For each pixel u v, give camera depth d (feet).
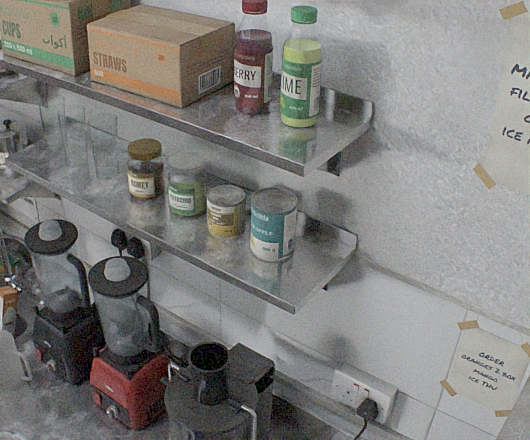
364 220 4.158
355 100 3.763
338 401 5.124
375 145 3.852
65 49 4.154
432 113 3.522
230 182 4.723
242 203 4.247
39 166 5.075
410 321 4.295
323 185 4.234
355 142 3.931
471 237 3.720
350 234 4.245
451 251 3.852
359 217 4.172
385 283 4.283
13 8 4.319
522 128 3.217
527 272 3.577
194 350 5.942
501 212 3.523
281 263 4.133
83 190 4.789
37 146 5.351
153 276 5.890
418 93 3.519
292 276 4.030
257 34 3.568
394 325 4.399
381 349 4.575
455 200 3.680
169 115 3.732
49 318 5.727
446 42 3.272
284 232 4.049
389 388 4.635
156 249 5.567
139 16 4.030
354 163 4.006
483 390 4.155
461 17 3.151
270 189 4.176
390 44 3.483
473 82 3.283
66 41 4.111
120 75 3.975
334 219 4.306
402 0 3.311
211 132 3.581
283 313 5.037
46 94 5.658
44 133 5.968
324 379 5.103
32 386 5.834
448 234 3.812
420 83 3.483
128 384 5.230
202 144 4.738
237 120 3.689
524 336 3.773
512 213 3.480
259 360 5.501
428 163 3.684
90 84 4.113
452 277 3.930
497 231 3.592
